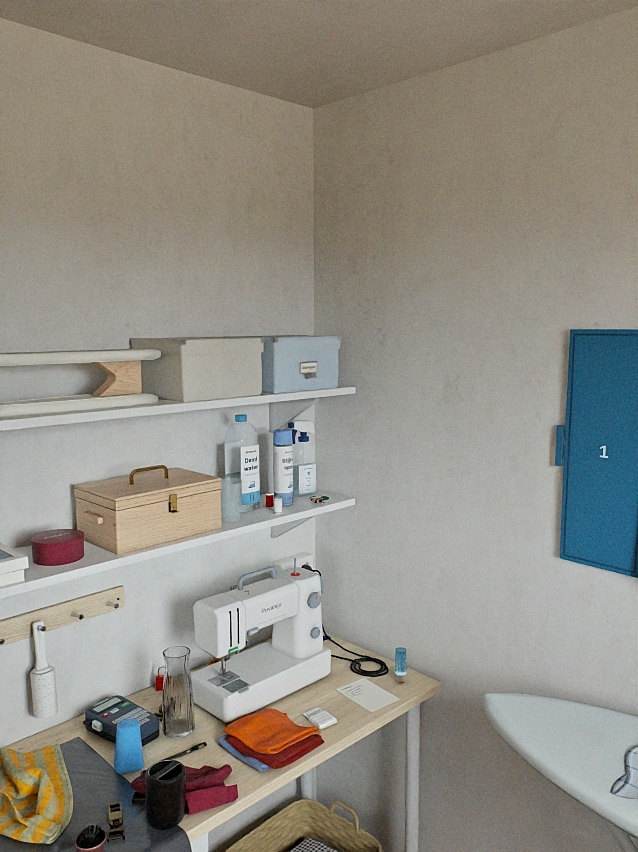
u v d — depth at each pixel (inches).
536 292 69.45
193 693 75.53
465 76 72.61
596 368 65.37
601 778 55.16
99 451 72.77
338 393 82.05
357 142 83.52
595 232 64.82
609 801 52.63
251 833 87.63
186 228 77.22
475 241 73.67
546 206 67.86
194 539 70.05
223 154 79.58
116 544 65.29
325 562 94.96
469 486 77.32
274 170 84.77
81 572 62.09
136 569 77.20
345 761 96.23
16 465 67.11
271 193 84.80
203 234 78.79
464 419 76.87
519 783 76.87
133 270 73.37
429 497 81.37
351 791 95.99
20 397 66.72
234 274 82.23
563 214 66.76
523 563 73.60
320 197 88.66
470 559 78.24
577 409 67.07
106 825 58.17
